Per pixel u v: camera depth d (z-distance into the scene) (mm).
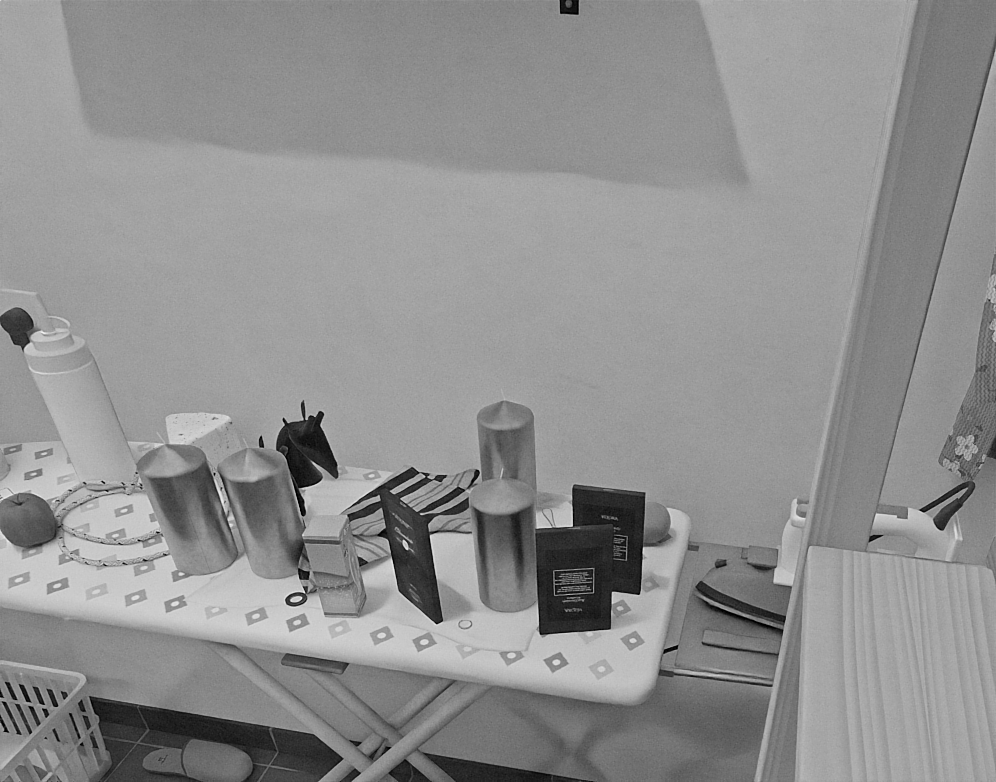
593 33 962
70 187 1191
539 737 1759
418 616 934
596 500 904
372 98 1047
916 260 368
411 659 890
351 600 911
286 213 1158
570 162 1052
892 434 420
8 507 977
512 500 866
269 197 1149
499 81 1010
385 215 1135
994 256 942
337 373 1301
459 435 1332
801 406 1198
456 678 895
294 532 957
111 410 1064
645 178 1048
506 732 1768
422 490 1128
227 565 989
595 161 1046
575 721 1707
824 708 371
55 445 1192
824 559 457
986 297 961
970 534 1277
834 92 956
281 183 1134
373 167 1099
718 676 900
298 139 1094
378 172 1102
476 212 1111
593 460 1316
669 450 1281
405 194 1113
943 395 1151
